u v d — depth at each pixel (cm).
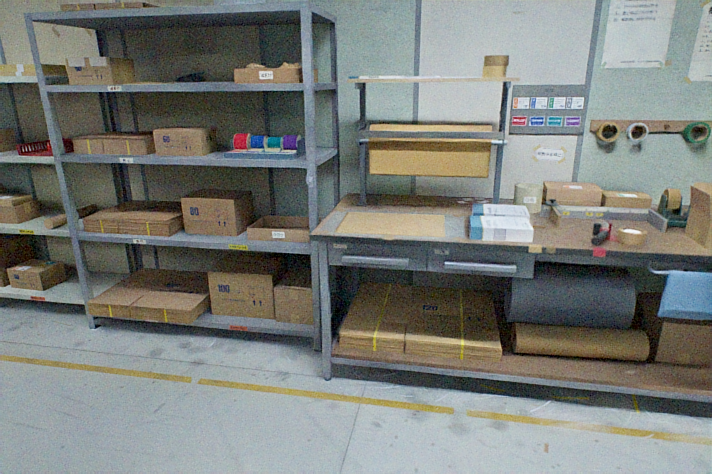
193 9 223.1
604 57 244.0
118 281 331.1
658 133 250.3
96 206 326.8
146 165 314.8
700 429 206.9
